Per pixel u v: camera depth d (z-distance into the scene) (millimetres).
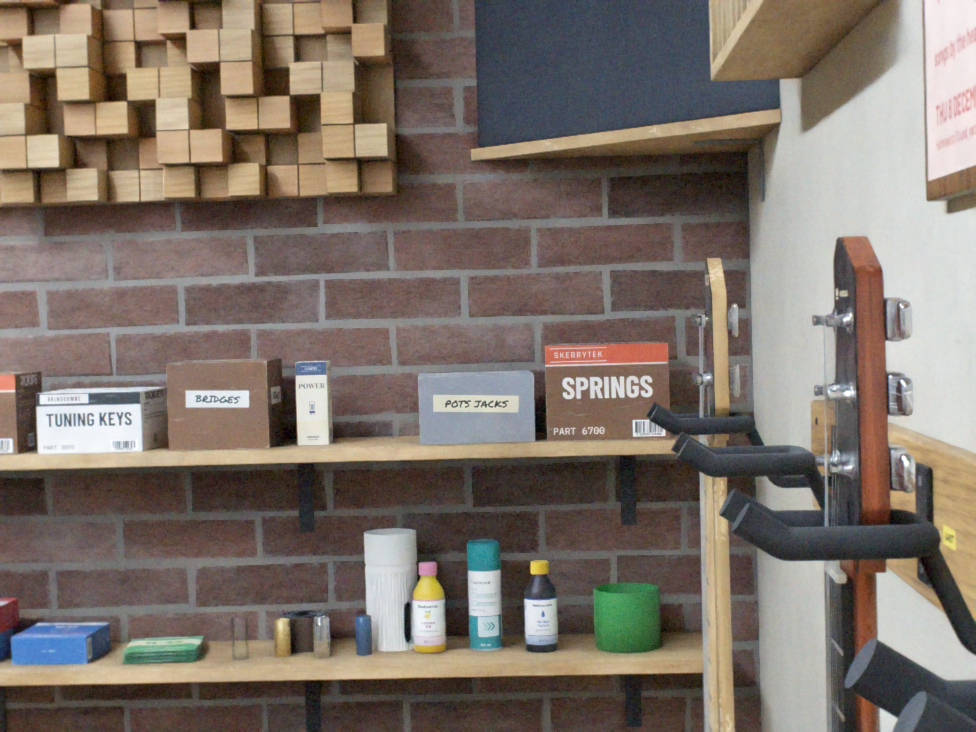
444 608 2617
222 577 2759
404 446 2518
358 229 2732
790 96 2177
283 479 2749
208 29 2599
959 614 880
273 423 2601
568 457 2729
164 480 2759
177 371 2556
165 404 2691
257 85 2636
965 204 1247
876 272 853
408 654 2603
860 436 852
